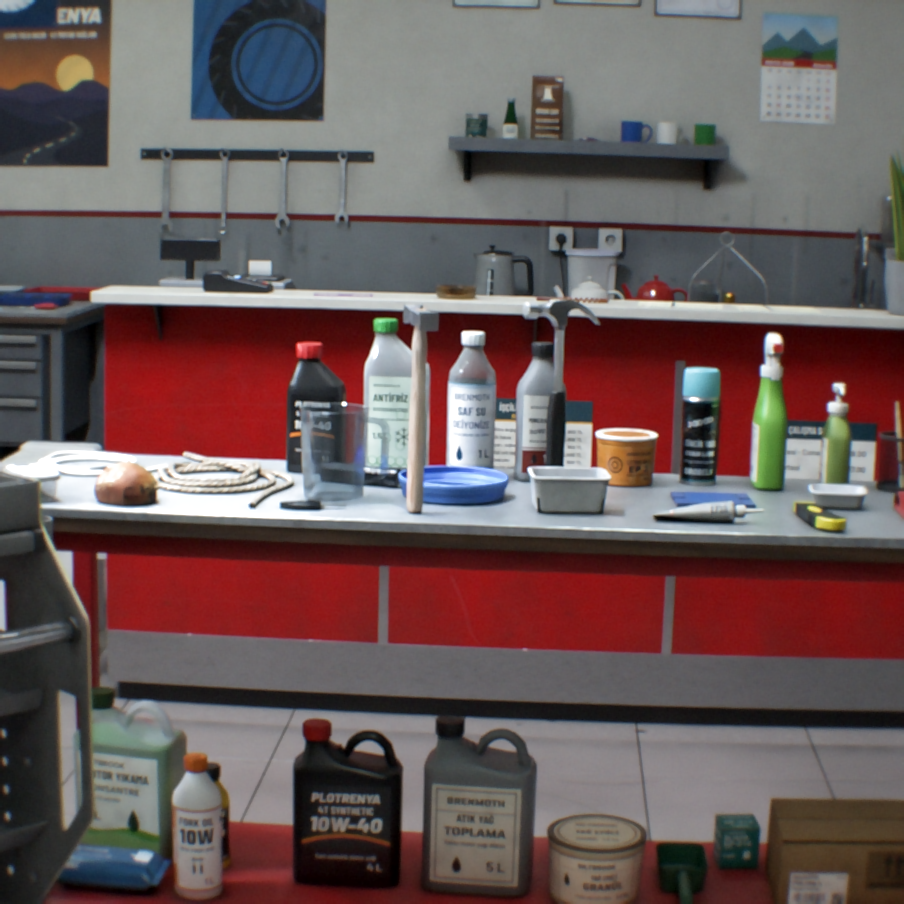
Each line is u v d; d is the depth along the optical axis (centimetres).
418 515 279.8
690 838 385.3
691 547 273.0
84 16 656.4
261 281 450.6
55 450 502.0
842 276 653.9
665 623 458.8
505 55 649.4
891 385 446.1
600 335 448.9
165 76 658.2
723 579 456.3
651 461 309.2
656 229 655.7
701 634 458.9
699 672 460.3
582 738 453.5
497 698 464.7
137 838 312.2
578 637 461.0
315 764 304.1
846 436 306.4
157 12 654.7
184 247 466.7
